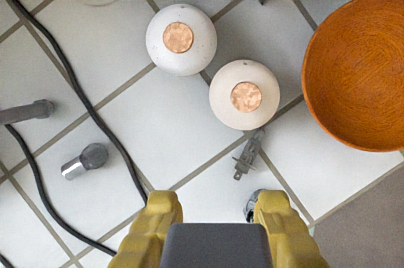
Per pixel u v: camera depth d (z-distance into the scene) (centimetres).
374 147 37.5
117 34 42.7
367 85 41.1
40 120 44.1
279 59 42.1
